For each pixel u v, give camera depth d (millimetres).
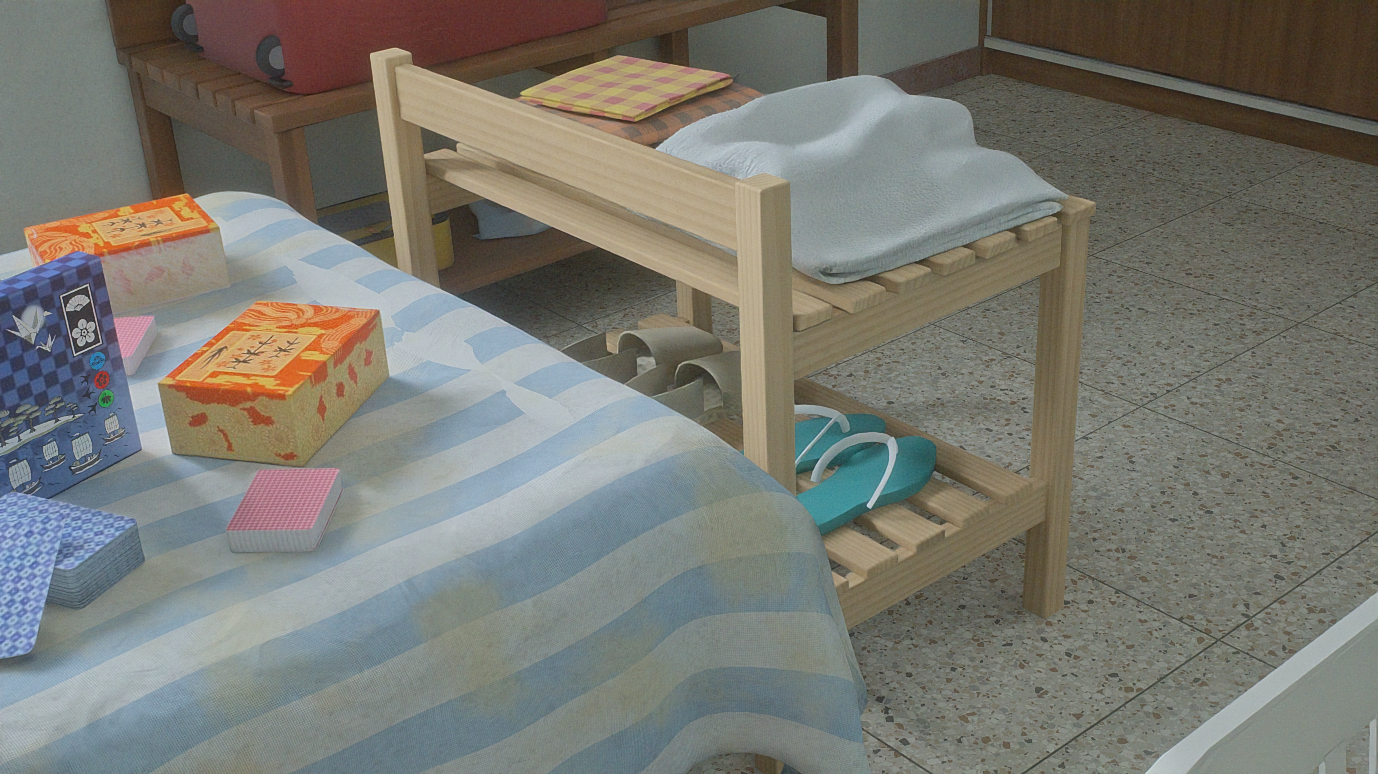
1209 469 2176
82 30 2490
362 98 2229
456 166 1873
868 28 3568
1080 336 1749
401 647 1104
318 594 1123
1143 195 3092
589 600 1189
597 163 1566
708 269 1567
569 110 1831
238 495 1258
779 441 1493
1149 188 3124
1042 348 1755
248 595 1129
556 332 2662
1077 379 1772
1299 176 3144
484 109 1694
